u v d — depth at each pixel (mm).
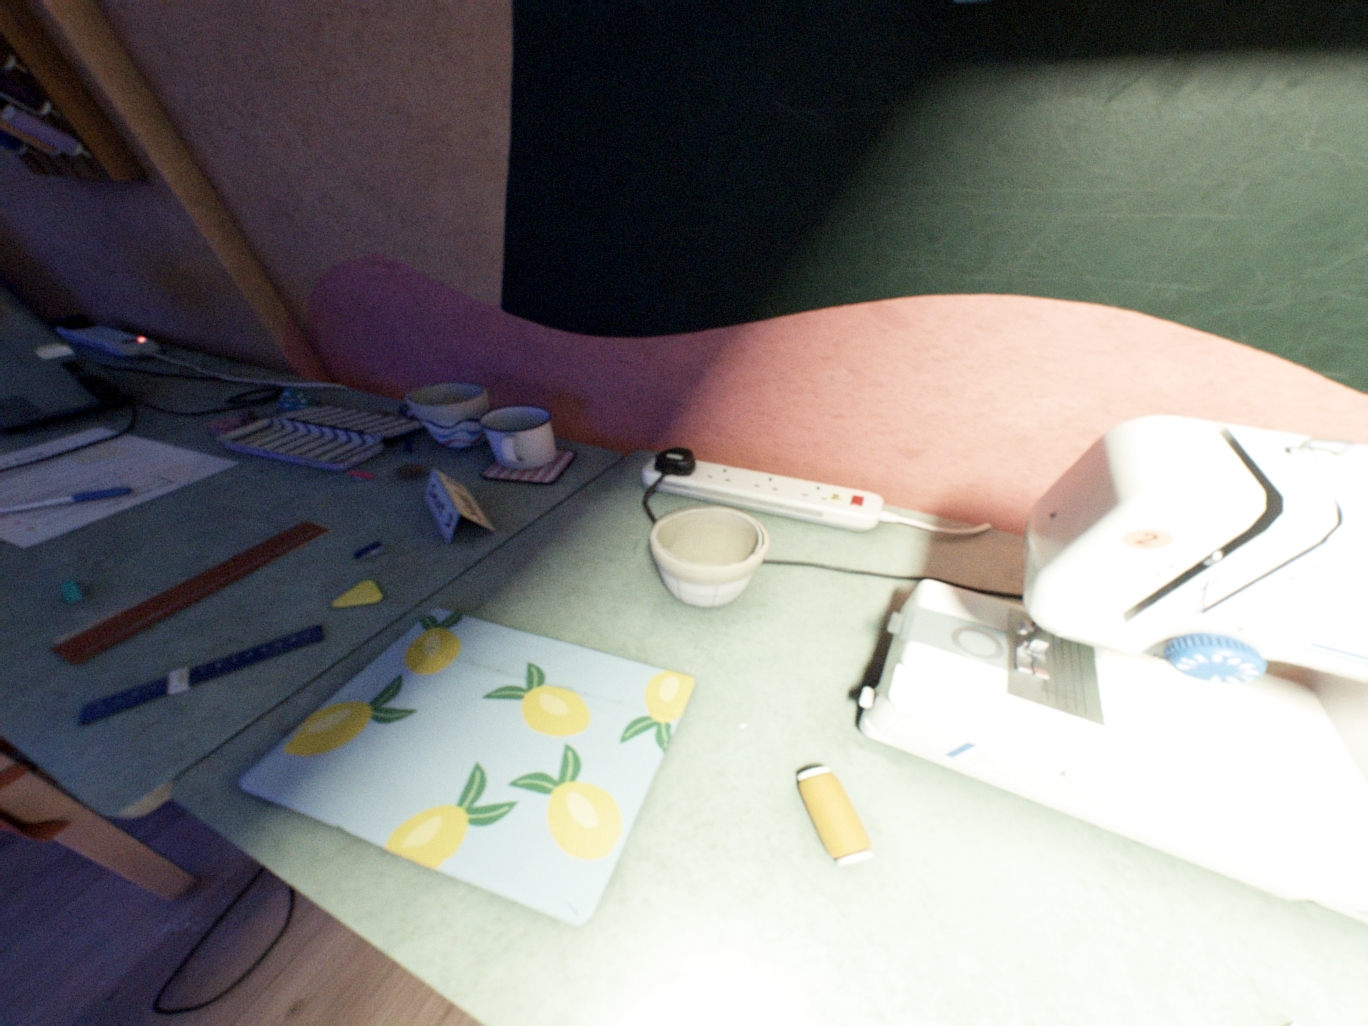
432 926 261
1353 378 382
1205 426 219
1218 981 251
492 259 626
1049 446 514
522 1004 237
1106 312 414
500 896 272
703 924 264
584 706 358
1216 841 256
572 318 642
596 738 340
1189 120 323
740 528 455
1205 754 273
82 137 643
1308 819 246
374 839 287
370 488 609
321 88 551
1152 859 295
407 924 261
